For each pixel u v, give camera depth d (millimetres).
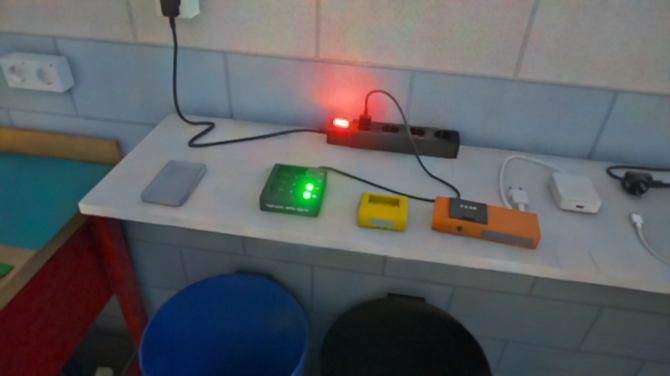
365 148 954
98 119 1100
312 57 927
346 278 1287
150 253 1355
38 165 1132
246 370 1520
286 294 1251
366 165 903
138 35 957
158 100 1042
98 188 802
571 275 690
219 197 796
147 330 1127
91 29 965
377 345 1344
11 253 881
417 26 859
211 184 827
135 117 1080
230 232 749
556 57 852
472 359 1160
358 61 917
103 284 1281
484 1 816
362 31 881
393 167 901
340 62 924
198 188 815
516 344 1339
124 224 1300
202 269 1360
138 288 1381
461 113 947
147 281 1436
